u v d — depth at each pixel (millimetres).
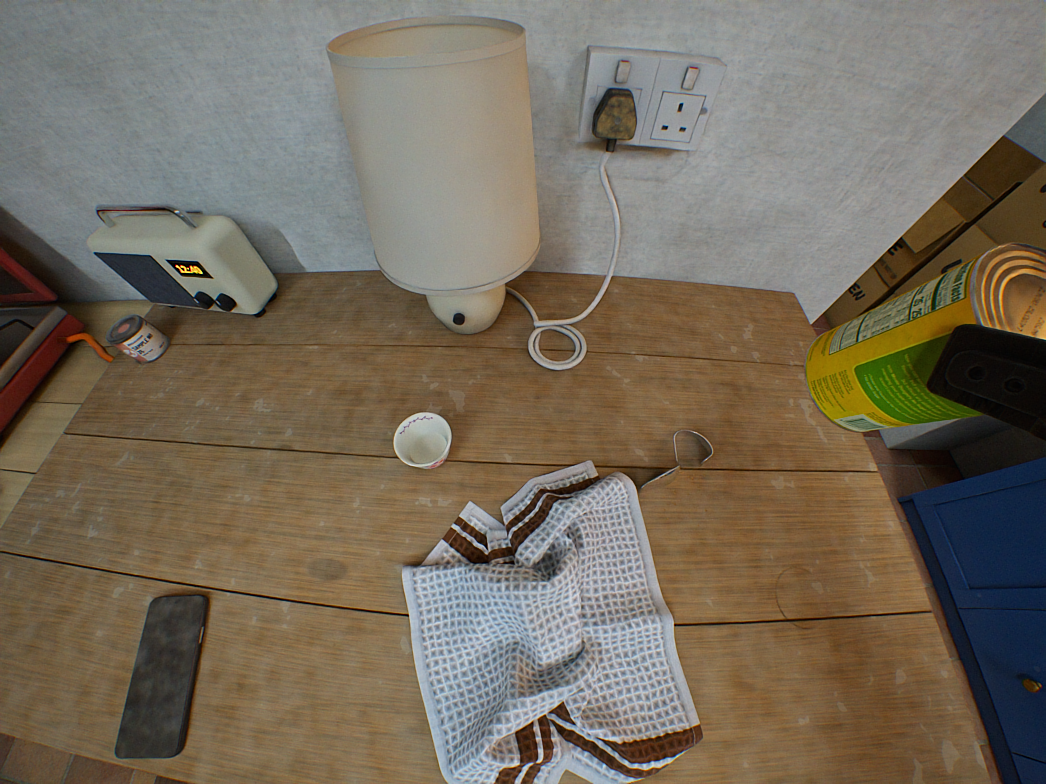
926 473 1163
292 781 259
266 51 313
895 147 353
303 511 381
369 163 262
